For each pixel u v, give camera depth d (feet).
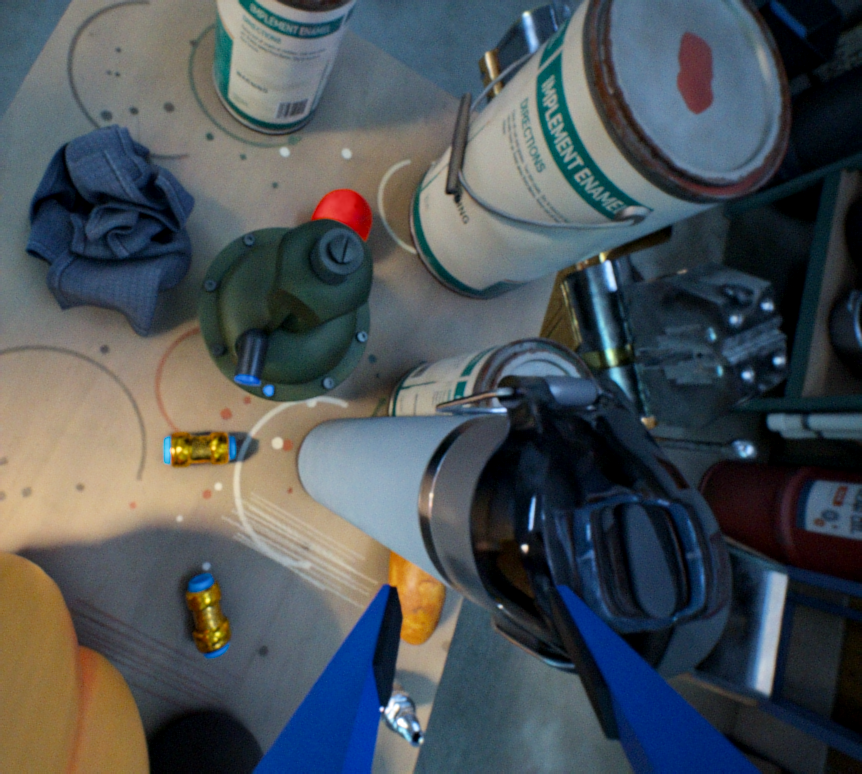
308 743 0.207
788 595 4.326
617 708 0.201
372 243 1.262
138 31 1.144
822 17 5.596
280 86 1.036
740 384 2.508
